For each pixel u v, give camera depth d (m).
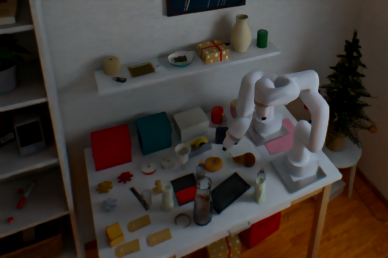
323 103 1.622
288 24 2.305
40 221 1.614
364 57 2.626
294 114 2.658
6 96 1.407
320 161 1.969
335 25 2.517
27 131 1.505
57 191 1.742
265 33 2.090
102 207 1.620
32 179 1.787
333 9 2.449
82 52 1.741
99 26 1.734
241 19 1.975
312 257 2.141
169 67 1.878
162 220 1.604
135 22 1.813
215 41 2.025
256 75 1.809
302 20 2.350
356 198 2.659
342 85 2.219
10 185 1.749
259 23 2.191
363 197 2.671
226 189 1.730
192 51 2.028
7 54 1.369
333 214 2.530
